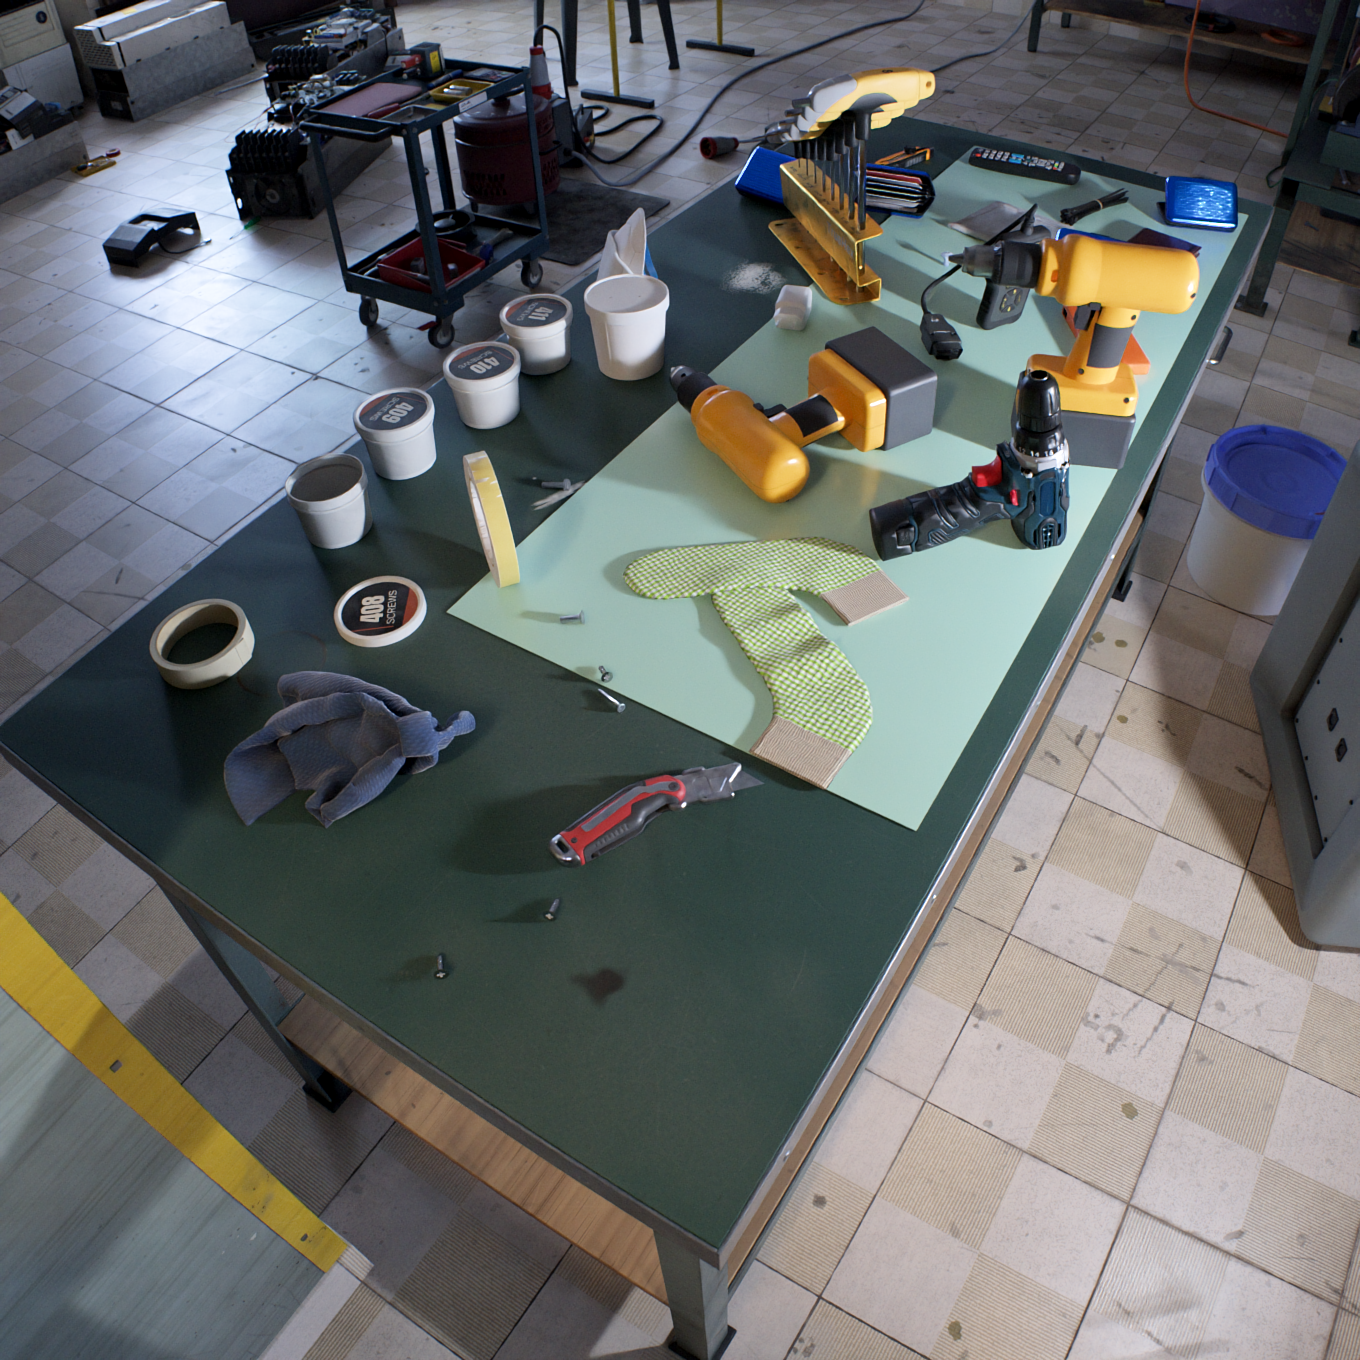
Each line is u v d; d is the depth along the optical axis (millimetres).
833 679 894
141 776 852
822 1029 695
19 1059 698
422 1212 1365
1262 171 3631
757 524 1038
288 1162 1409
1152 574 2157
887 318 1300
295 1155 1416
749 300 1340
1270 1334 1207
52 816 1819
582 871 783
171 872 788
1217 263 1408
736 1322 1264
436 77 2689
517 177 3236
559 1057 687
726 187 1586
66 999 719
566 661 923
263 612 980
